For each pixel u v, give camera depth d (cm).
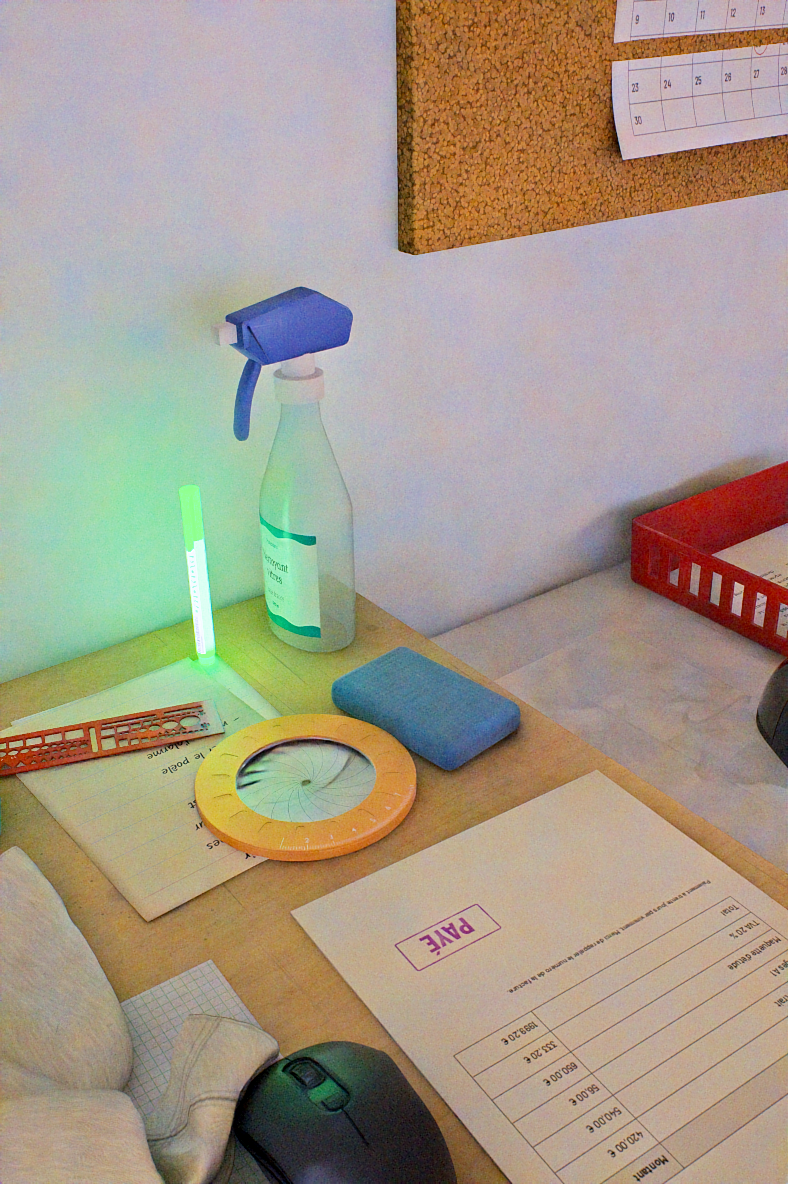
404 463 94.0
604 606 107.1
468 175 84.1
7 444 73.1
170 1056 51.0
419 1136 43.6
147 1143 42.4
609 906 58.6
